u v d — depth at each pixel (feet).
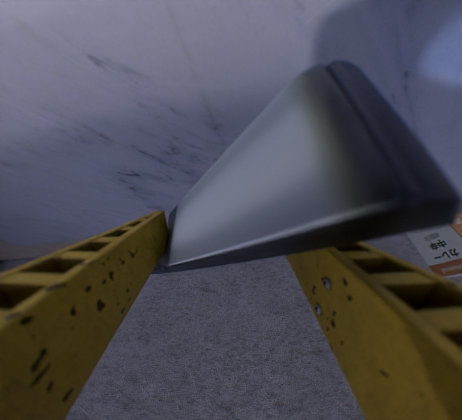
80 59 0.352
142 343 1.231
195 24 0.323
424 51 0.371
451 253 0.789
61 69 0.363
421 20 0.323
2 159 0.560
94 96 0.422
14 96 0.397
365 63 0.394
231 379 1.057
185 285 1.458
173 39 0.341
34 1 0.269
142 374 1.118
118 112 0.466
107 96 0.426
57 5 0.278
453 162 0.727
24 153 0.549
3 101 0.404
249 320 1.249
